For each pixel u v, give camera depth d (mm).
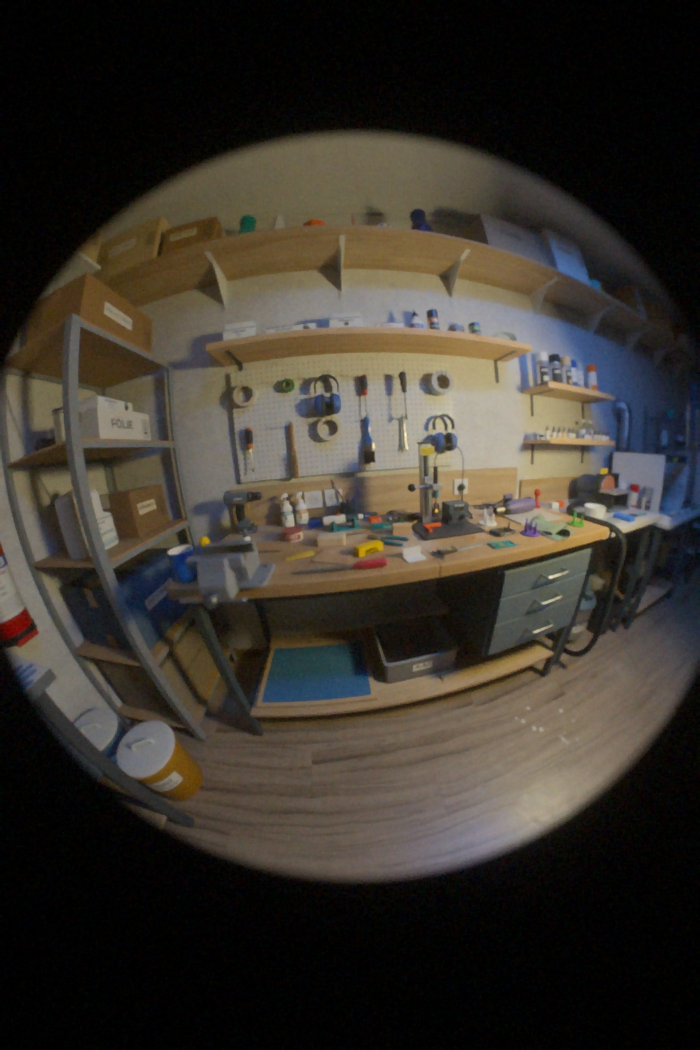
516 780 517
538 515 886
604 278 976
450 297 999
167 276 700
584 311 1014
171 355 926
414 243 743
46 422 578
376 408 1086
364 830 443
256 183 574
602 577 1374
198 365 961
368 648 1165
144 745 475
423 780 609
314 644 1192
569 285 820
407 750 746
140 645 608
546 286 882
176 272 698
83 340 469
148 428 890
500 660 953
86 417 594
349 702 842
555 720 703
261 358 968
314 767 691
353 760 721
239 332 840
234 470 1101
